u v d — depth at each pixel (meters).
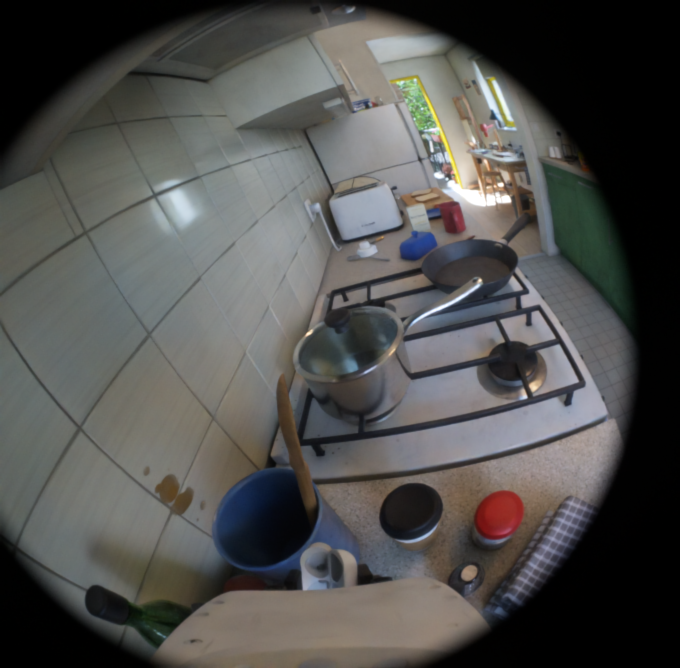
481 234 0.862
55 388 0.234
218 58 0.462
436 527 0.262
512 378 0.415
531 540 0.220
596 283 1.384
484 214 3.142
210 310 0.487
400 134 1.373
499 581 0.213
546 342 0.404
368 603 0.076
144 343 0.355
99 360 0.290
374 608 0.070
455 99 3.026
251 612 0.076
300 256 0.915
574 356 0.388
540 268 1.924
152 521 0.293
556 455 0.292
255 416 0.537
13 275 0.201
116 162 0.334
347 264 1.080
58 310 0.250
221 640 0.052
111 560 0.223
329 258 1.199
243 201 0.661
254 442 0.516
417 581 0.097
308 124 1.338
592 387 0.324
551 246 1.905
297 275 0.858
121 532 0.251
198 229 0.494
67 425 0.237
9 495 0.154
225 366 0.493
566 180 1.259
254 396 0.548
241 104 0.647
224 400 0.472
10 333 0.195
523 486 0.294
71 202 0.269
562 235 1.670
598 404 0.297
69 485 0.218
